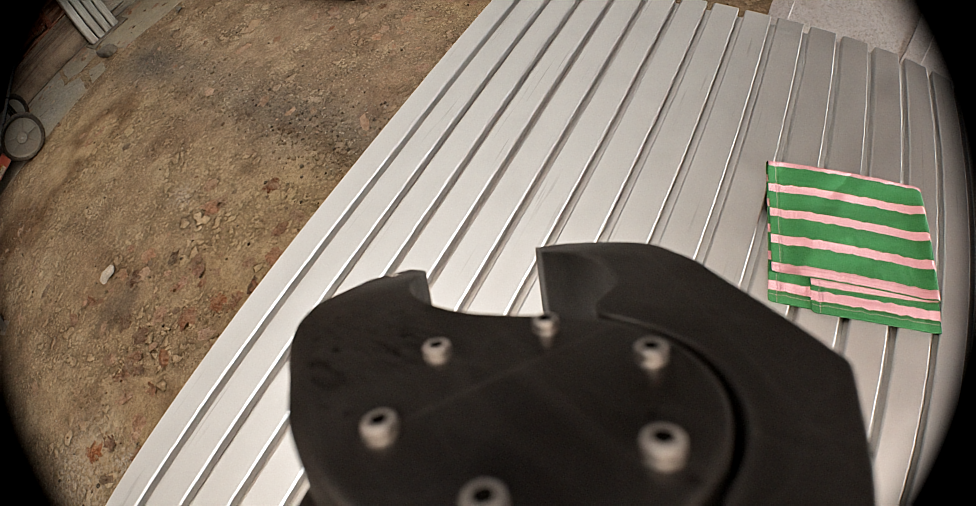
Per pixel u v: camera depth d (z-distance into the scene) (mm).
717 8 523
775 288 340
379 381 56
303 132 1686
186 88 2024
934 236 333
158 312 1370
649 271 79
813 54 460
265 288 423
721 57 479
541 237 400
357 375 58
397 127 504
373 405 51
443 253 411
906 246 331
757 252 371
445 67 544
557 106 479
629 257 89
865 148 403
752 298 61
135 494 339
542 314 63
